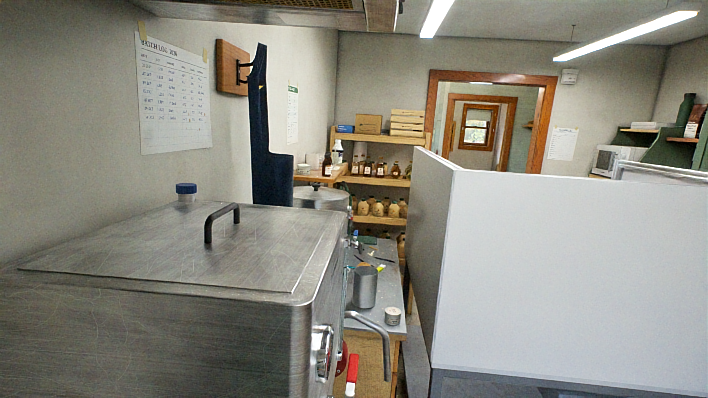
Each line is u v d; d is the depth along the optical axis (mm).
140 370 385
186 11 655
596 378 1342
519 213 1236
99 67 580
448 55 3187
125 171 655
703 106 2561
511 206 1233
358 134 2974
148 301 368
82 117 555
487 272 1283
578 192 1213
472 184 1225
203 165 938
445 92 5342
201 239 518
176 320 370
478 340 1337
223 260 450
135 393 391
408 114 2946
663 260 1244
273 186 1093
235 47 1032
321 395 523
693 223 1215
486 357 1348
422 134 2972
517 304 1301
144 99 690
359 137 2977
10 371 395
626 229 1230
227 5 599
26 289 375
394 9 554
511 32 2912
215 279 398
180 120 814
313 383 425
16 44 453
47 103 497
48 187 508
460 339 1339
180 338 374
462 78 3198
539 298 1293
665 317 1284
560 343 1323
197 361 378
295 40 1757
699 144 2241
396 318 1447
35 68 478
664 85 3072
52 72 501
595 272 1264
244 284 391
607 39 2150
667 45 3055
